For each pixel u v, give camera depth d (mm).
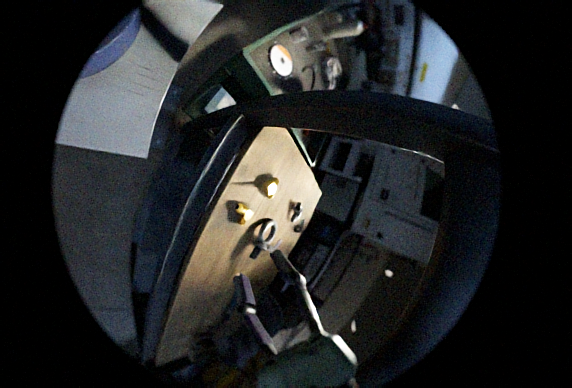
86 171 286
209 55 619
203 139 458
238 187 230
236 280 107
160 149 656
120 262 500
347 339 4556
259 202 287
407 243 1062
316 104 122
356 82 3564
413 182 1258
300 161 365
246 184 242
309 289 1845
